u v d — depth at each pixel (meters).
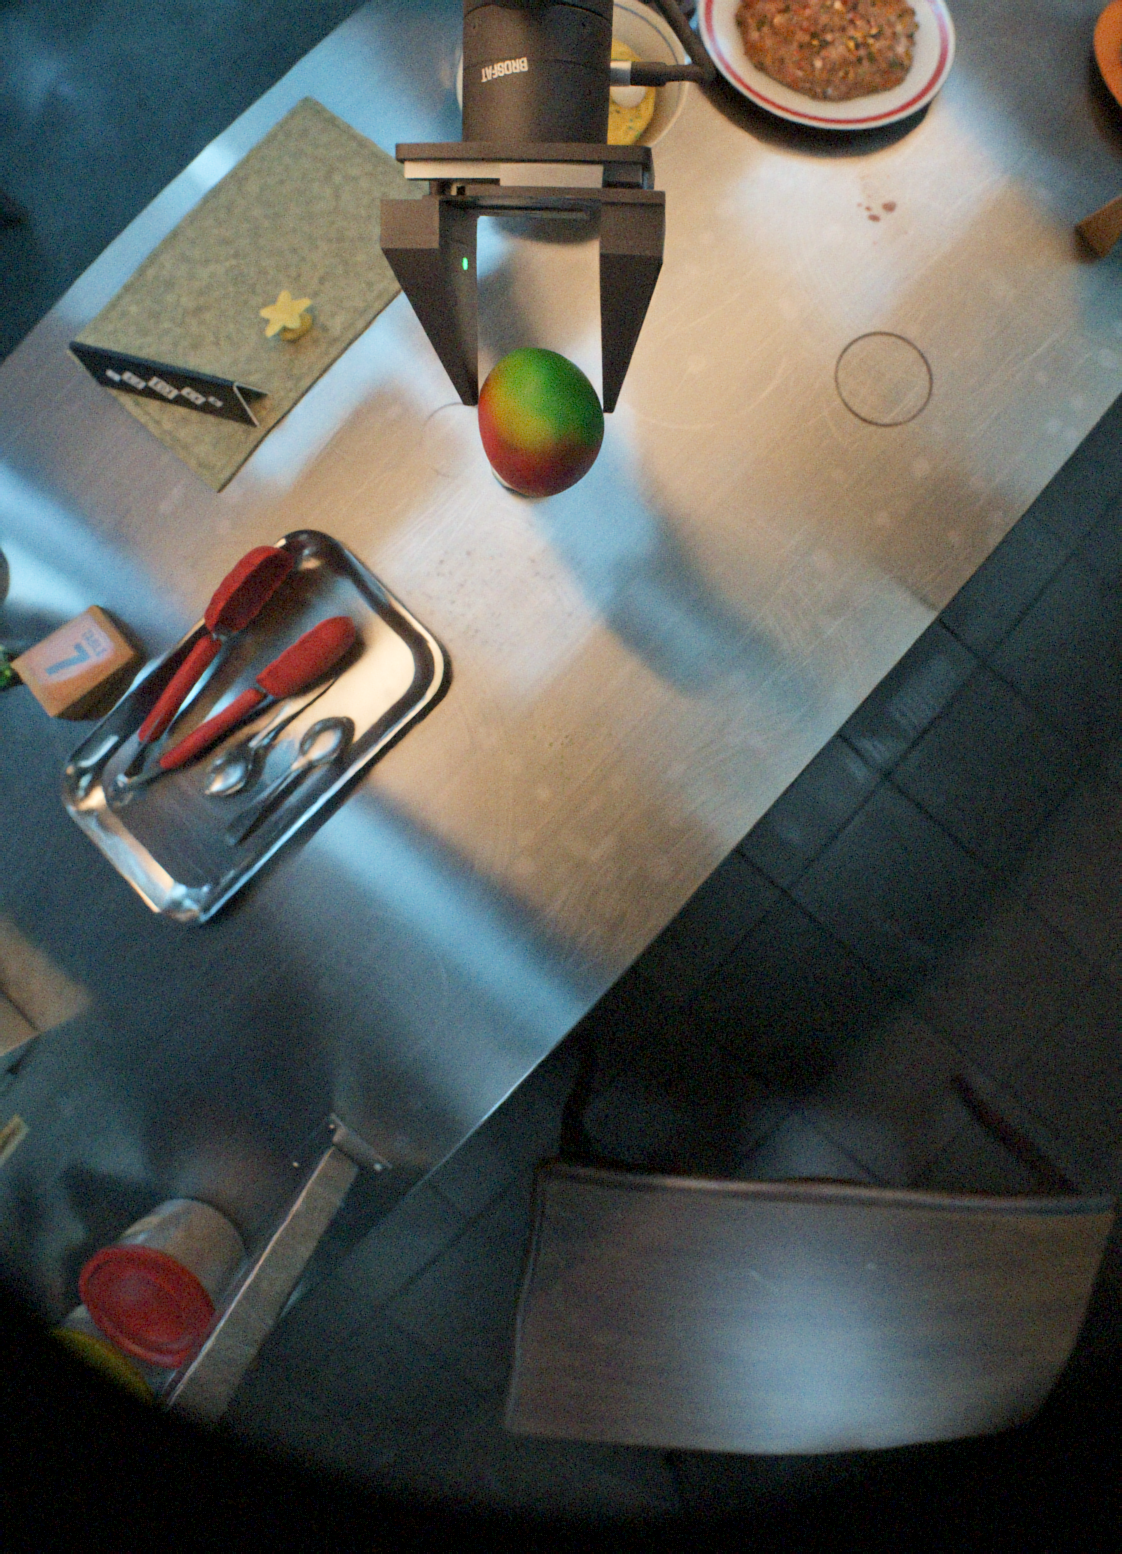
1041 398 0.618
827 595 0.607
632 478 0.615
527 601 0.608
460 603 0.609
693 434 0.617
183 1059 0.583
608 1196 0.972
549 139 0.291
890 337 0.622
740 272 0.627
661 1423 0.944
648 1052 1.449
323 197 0.629
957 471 0.614
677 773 0.598
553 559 0.611
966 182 0.633
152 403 0.617
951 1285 0.957
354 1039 0.584
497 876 0.593
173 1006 0.587
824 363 0.621
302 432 0.620
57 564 0.614
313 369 0.619
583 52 0.284
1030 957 1.456
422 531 0.613
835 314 0.624
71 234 1.584
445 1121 0.579
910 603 0.606
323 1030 0.585
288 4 1.623
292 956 0.589
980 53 0.643
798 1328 0.955
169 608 0.610
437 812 0.597
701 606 0.607
